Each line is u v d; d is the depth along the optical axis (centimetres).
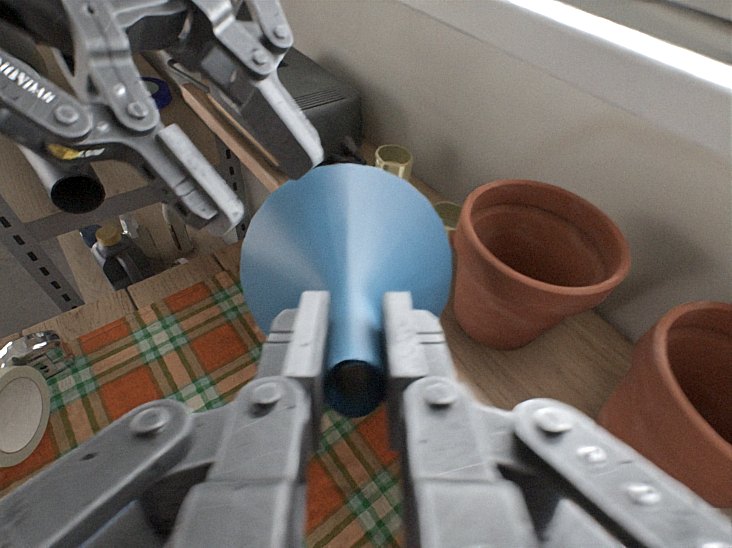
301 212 18.0
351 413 9.4
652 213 24.6
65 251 112.9
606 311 30.1
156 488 6.4
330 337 10.7
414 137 38.4
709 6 23.7
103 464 5.9
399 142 40.4
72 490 5.5
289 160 17.4
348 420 51.4
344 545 42.7
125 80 12.6
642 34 20.9
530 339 26.0
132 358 54.2
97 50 12.0
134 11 13.4
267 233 18.7
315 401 8.2
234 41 15.2
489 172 33.1
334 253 15.8
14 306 159.1
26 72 11.1
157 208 127.6
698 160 21.6
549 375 26.6
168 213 105.9
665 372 17.2
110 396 50.6
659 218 24.4
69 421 48.2
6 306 158.8
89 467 5.9
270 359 8.9
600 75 20.5
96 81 12.3
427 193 38.2
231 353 56.0
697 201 22.5
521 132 29.2
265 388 7.2
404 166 32.5
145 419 6.5
